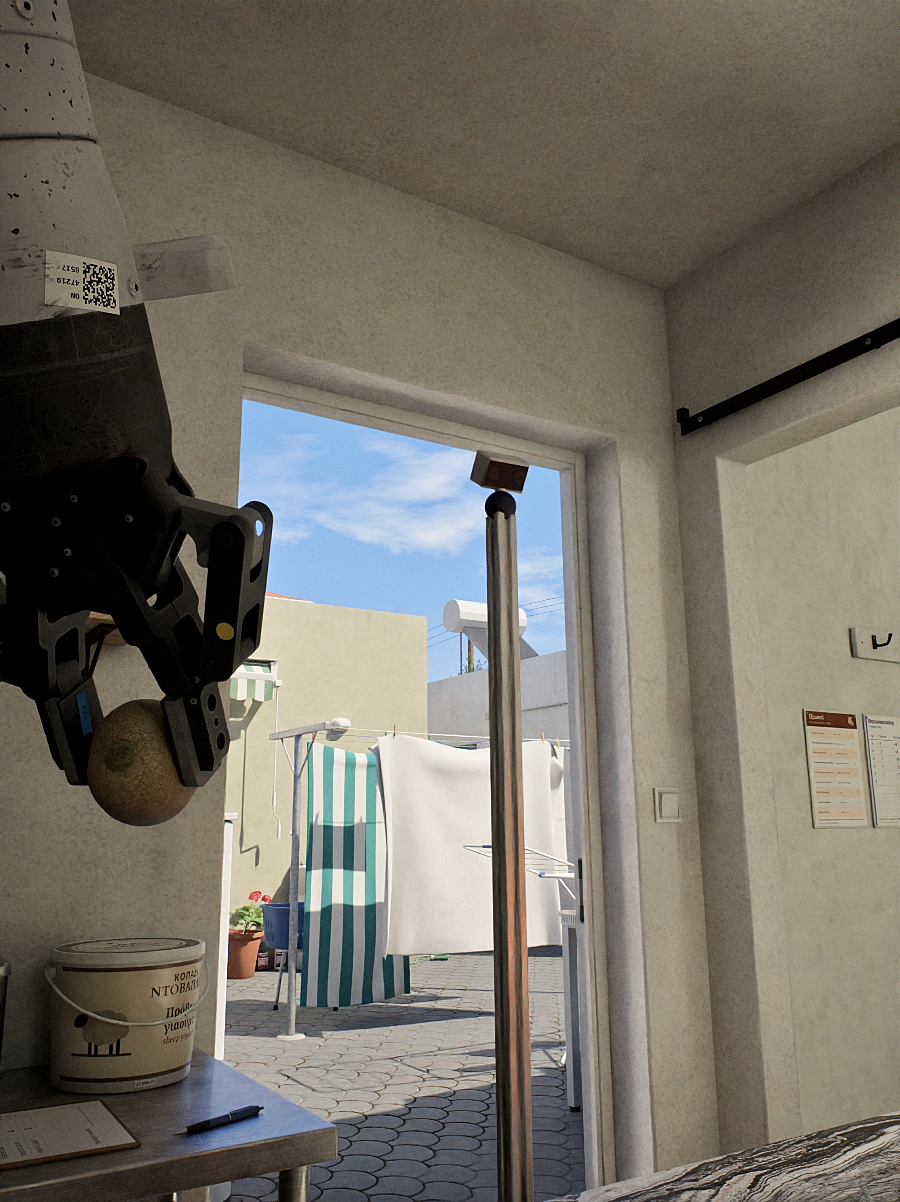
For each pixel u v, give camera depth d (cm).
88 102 30.2
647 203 235.0
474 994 691.5
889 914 271.9
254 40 185.1
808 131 211.0
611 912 233.7
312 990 604.6
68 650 37.4
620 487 249.1
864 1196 78.5
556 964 835.6
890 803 280.9
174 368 190.0
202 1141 115.3
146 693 174.6
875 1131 95.0
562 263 253.8
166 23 181.0
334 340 211.1
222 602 32.9
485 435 245.2
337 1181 329.8
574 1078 408.8
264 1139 115.9
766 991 221.9
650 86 197.7
